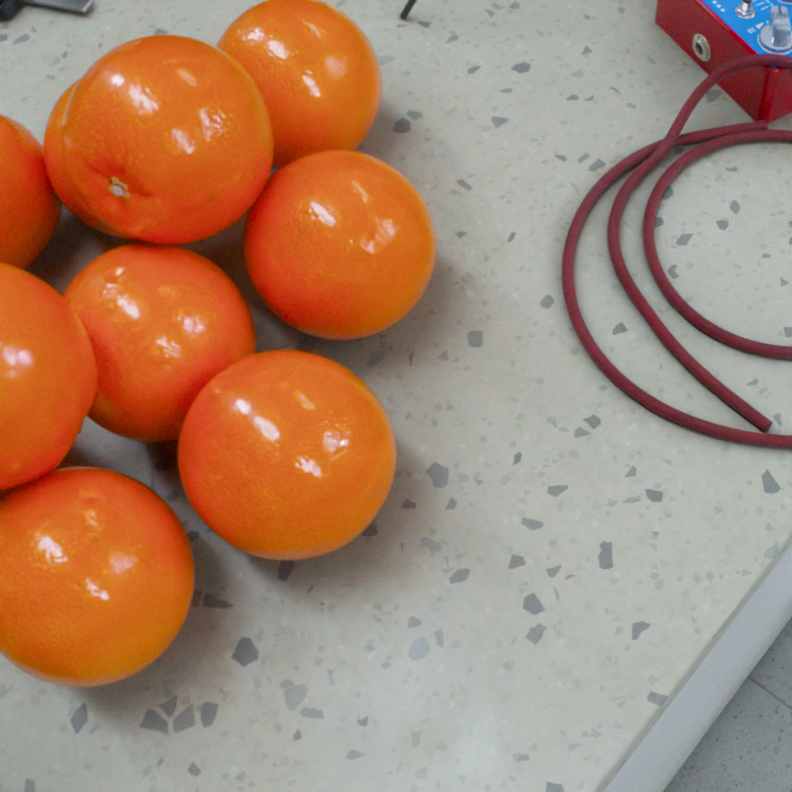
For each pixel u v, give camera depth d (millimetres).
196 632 346
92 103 289
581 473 395
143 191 302
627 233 444
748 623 522
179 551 313
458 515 380
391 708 348
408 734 345
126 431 334
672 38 497
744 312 437
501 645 363
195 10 464
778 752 1255
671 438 407
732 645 520
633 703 362
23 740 320
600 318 424
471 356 408
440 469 386
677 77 488
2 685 325
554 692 359
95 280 314
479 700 354
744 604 412
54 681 293
